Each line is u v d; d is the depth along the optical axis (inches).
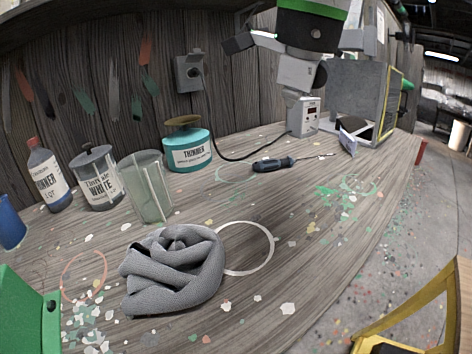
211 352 5.11
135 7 12.76
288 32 7.58
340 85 23.27
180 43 19.48
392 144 23.98
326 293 7.36
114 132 18.94
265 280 8.42
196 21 19.16
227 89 26.61
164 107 22.00
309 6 6.01
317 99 24.81
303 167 18.67
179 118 18.86
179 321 6.29
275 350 5.19
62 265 7.40
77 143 16.07
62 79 12.09
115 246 9.89
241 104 29.29
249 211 13.29
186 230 9.36
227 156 21.75
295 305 7.04
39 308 3.74
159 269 7.22
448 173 71.16
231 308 7.08
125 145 20.49
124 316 5.91
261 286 8.12
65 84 12.59
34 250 7.48
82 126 15.88
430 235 40.62
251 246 10.49
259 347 5.36
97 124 17.12
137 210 11.19
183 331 5.86
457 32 59.26
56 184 11.75
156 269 7.17
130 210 13.34
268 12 24.35
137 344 4.81
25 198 12.04
